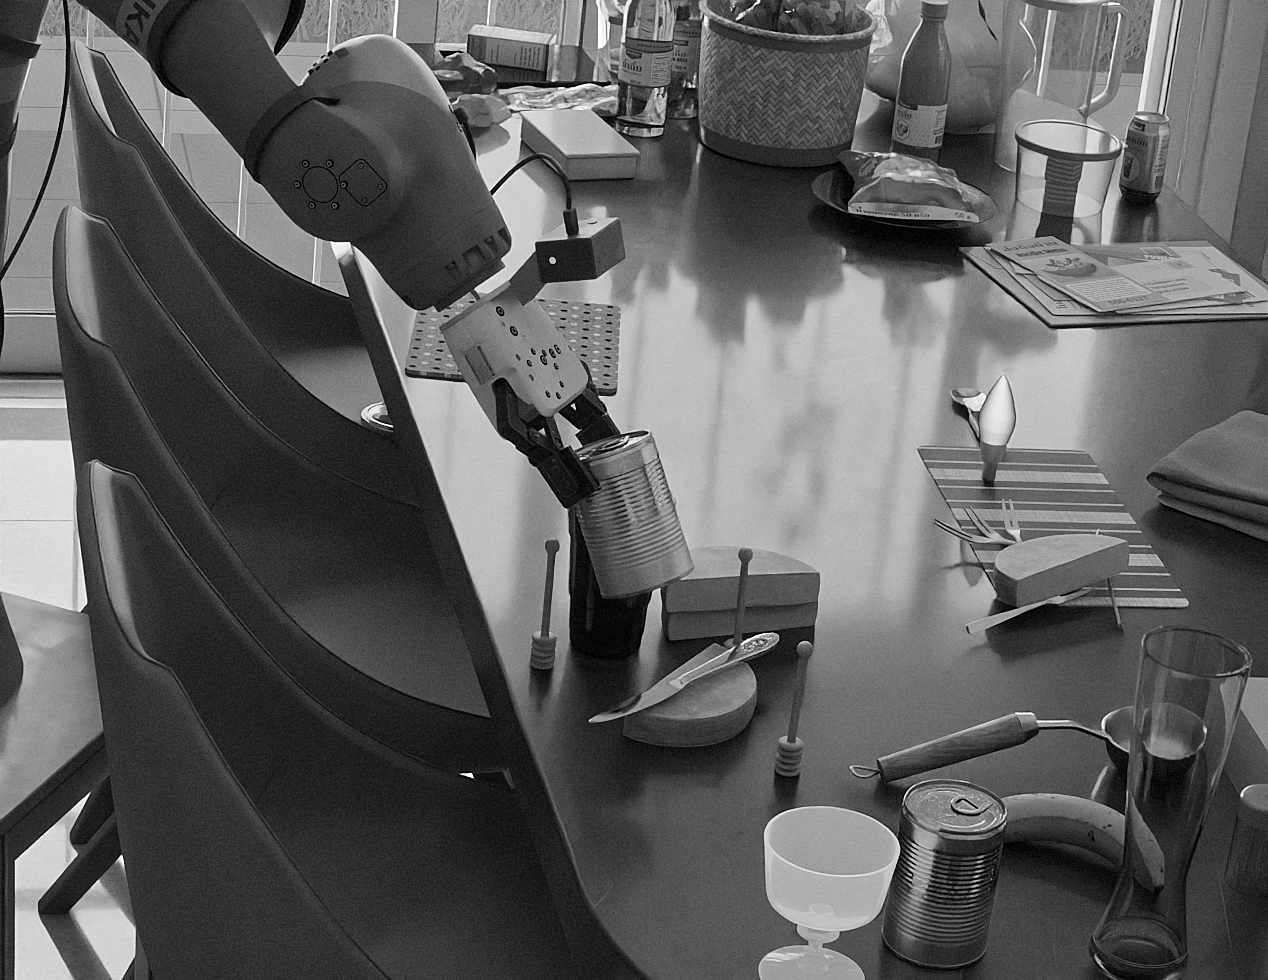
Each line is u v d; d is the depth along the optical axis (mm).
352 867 2766
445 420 2960
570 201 2323
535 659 2512
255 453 3313
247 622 2890
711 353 3189
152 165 3741
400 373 3057
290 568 3306
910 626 2655
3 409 4751
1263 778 2385
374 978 2349
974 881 2136
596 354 3143
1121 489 2973
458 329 2347
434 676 3129
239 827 2300
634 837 2286
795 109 3737
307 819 2788
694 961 2139
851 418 3067
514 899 2757
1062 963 2183
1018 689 2567
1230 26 4941
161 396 3241
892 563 2768
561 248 2313
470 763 2991
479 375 2348
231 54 2307
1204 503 2915
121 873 3574
